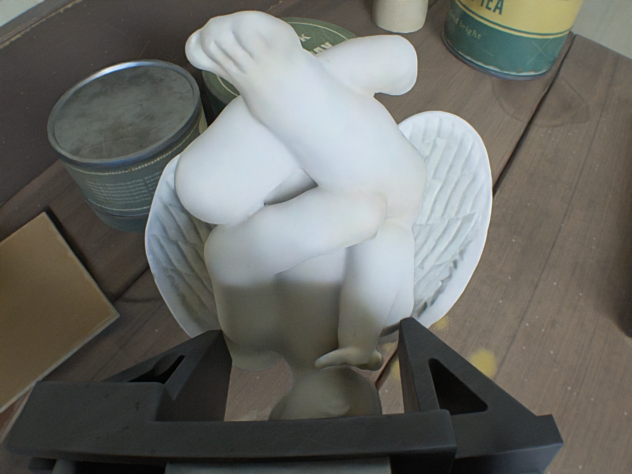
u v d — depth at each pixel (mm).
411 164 100
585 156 273
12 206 245
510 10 271
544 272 223
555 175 262
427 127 136
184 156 99
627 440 172
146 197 208
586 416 180
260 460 70
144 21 265
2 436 168
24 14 207
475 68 321
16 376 180
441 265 148
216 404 116
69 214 241
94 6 228
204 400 106
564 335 202
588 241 234
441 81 313
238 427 73
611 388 186
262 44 74
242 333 119
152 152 189
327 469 68
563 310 210
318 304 117
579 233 237
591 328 204
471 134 136
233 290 111
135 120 201
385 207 99
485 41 299
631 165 270
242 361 145
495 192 254
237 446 71
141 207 213
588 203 250
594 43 357
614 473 164
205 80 245
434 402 100
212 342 118
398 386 190
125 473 77
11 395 175
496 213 244
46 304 201
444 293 146
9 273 210
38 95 228
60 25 217
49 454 72
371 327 110
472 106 297
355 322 111
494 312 210
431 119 135
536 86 314
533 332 203
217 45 73
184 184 98
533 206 248
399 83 92
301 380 121
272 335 120
